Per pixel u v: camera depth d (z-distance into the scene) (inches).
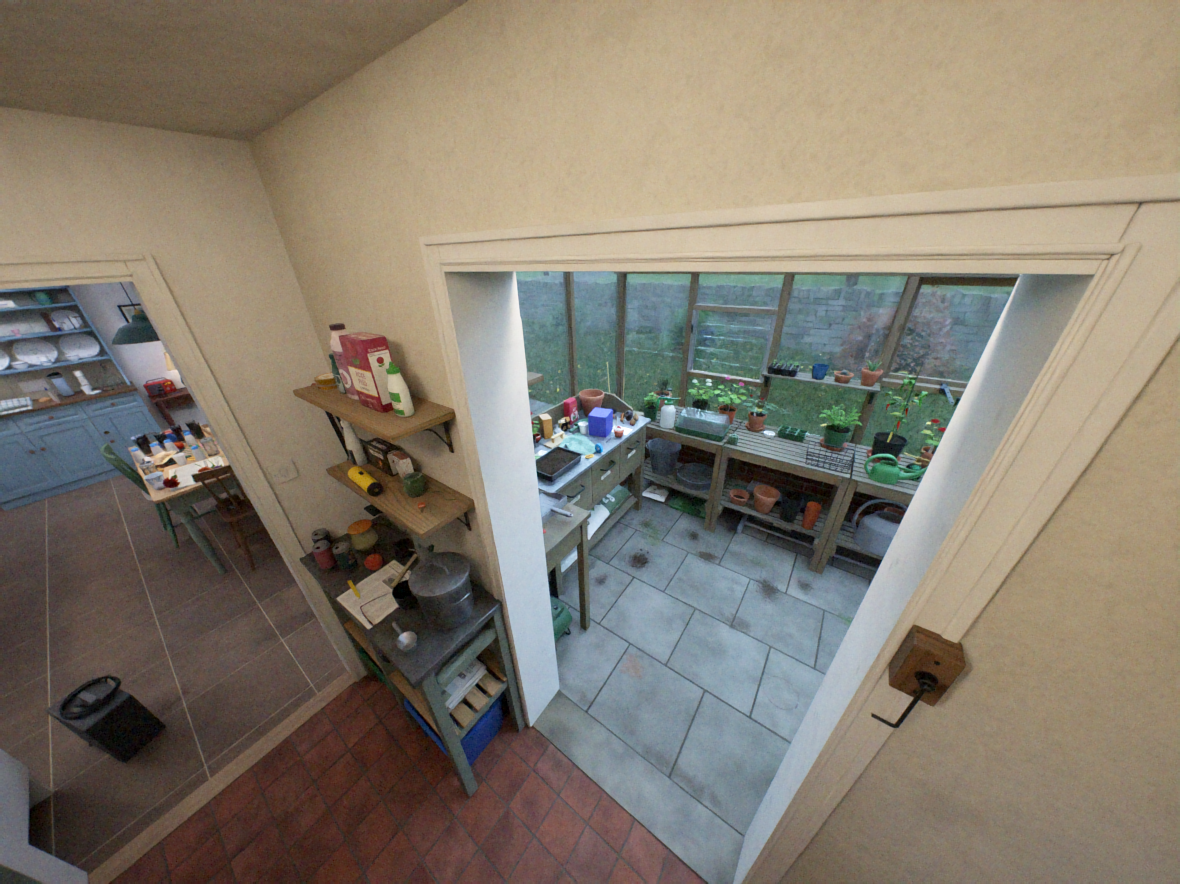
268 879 52.86
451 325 34.62
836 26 13.84
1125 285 12.03
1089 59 11.06
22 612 95.81
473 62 23.26
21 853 46.31
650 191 20.12
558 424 110.18
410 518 43.79
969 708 20.86
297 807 60.01
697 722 69.53
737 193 17.82
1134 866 18.93
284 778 63.48
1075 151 11.85
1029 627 17.68
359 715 72.22
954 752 22.41
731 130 16.98
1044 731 19.03
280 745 67.92
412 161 29.89
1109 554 15.06
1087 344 13.00
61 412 142.09
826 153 15.41
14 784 56.05
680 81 17.38
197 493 96.97
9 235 34.23
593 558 107.95
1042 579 16.68
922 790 24.82
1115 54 10.78
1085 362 13.19
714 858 53.59
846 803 29.50
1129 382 12.61
